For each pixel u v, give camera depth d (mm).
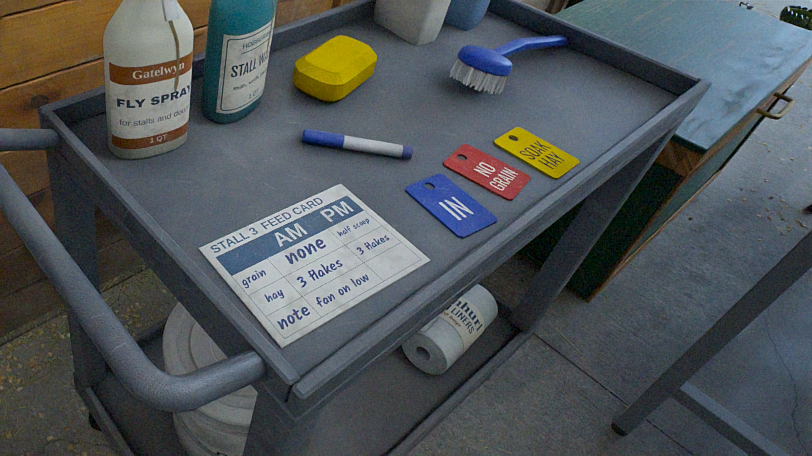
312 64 827
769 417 1382
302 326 557
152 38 630
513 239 624
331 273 607
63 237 857
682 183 1305
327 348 543
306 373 523
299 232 648
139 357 447
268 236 641
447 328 1177
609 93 908
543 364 1454
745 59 1549
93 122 780
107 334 460
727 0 3229
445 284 563
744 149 2186
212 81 758
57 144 710
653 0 1805
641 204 1382
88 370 1069
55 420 1281
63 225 836
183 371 919
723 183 2028
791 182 2054
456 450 1282
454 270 577
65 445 1243
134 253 1568
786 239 1837
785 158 2158
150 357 1199
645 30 1646
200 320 571
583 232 1072
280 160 743
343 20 1016
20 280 1354
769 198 1982
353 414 1133
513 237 619
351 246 637
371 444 1091
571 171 759
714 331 1098
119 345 453
